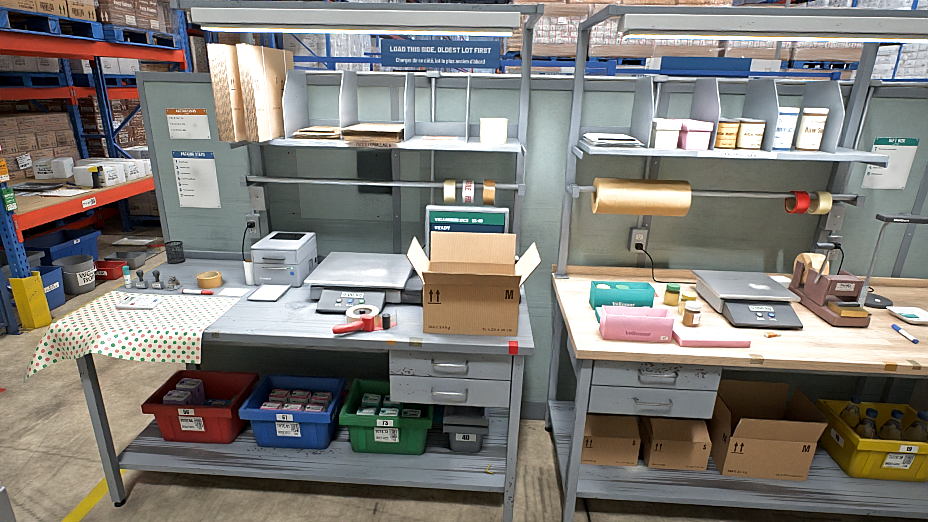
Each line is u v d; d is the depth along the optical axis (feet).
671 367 6.120
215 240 8.754
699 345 6.088
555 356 8.714
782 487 7.133
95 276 15.550
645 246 8.316
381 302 6.807
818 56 32.494
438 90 7.738
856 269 8.241
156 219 20.414
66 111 19.998
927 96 7.343
